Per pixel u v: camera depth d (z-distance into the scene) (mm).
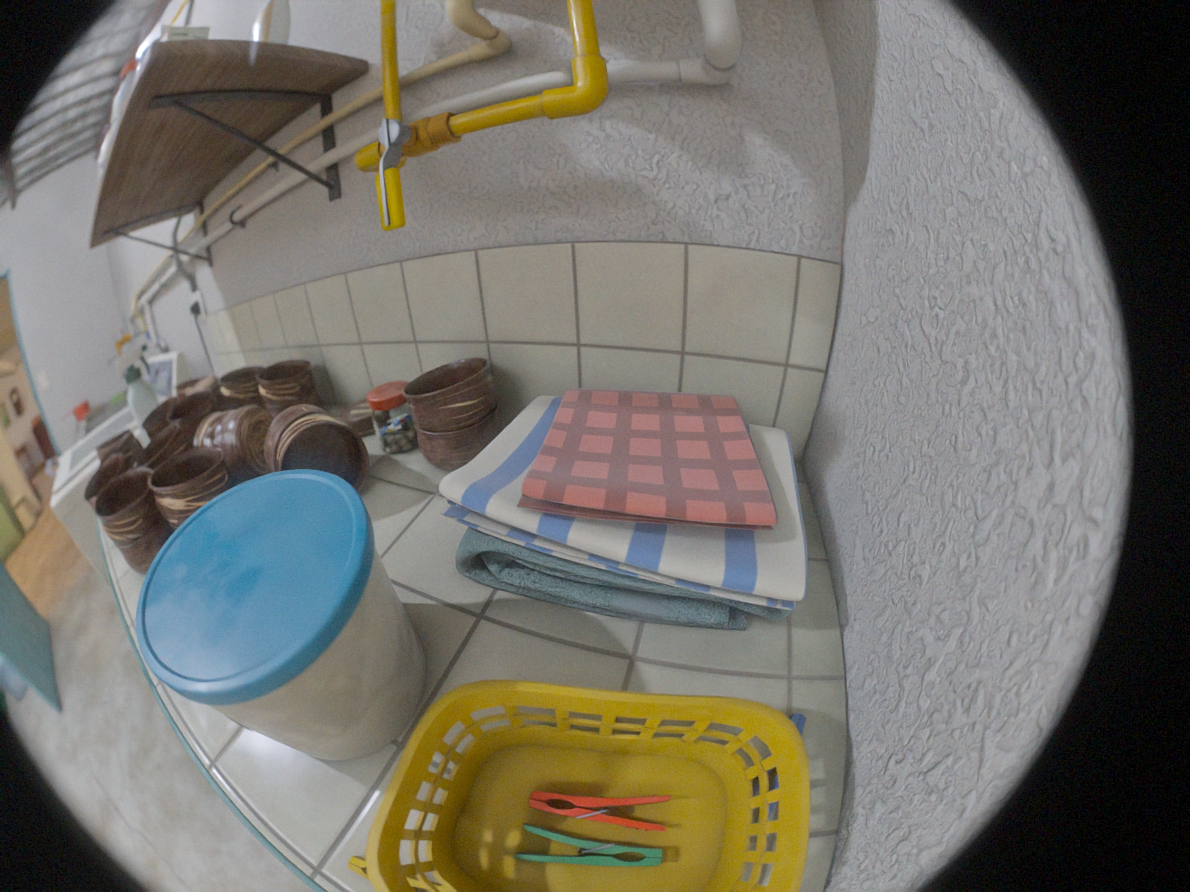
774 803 95
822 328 278
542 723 174
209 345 765
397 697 161
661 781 130
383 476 405
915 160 95
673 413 286
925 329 130
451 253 388
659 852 88
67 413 976
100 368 1197
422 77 272
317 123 329
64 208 571
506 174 330
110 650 728
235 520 163
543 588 244
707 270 302
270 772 124
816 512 293
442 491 249
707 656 196
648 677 192
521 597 258
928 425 130
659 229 309
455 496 243
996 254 55
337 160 356
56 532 1324
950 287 99
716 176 261
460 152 330
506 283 385
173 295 756
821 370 297
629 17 192
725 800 110
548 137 295
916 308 137
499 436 317
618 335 369
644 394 314
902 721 79
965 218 70
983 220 57
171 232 544
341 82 292
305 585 128
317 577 132
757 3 131
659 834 102
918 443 139
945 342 111
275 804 105
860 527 200
